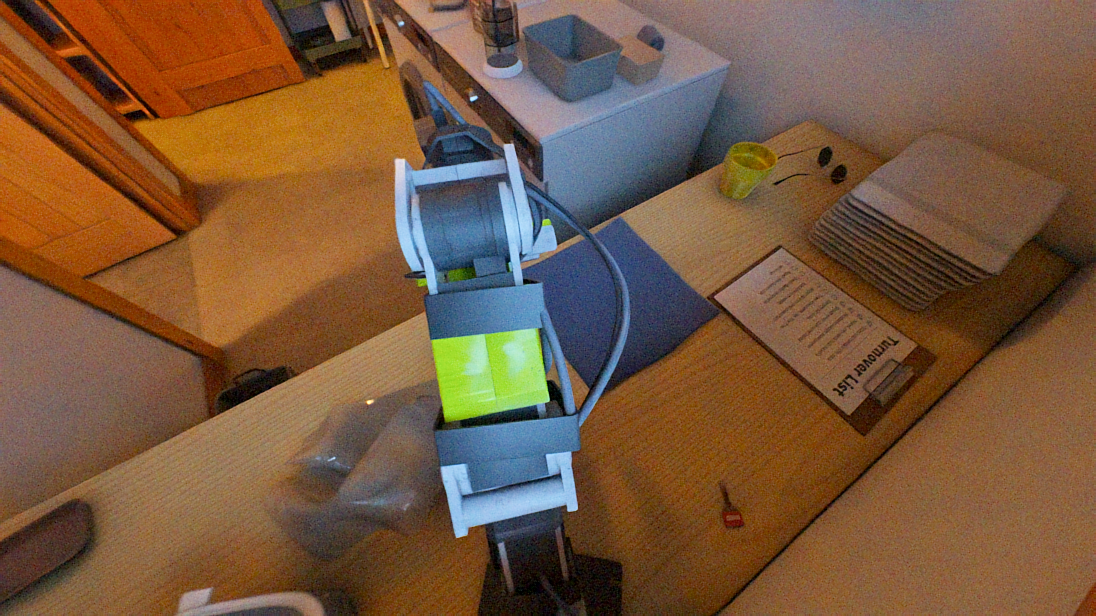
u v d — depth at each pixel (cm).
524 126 92.4
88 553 50.7
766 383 61.7
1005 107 72.6
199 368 149.5
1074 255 73.9
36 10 228.4
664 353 64.4
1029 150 72.6
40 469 83.5
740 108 118.4
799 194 85.9
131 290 186.0
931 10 74.9
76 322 109.8
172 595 48.0
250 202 219.2
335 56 314.9
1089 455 30.5
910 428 58.2
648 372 63.1
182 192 208.9
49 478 84.3
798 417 58.7
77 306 112.8
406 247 21.7
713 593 47.1
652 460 55.6
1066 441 33.6
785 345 64.9
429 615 46.4
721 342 65.9
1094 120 65.0
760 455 55.7
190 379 141.6
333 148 246.1
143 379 121.5
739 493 53.1
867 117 91.7
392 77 294.6
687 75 102.0
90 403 101.4
